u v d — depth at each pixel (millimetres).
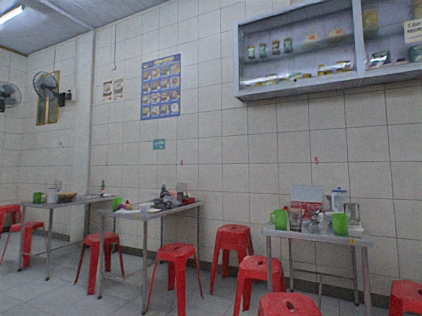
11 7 3286
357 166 2061
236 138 2580
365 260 1245
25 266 2735
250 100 2526
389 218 1932
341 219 1352
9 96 4170
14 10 3281
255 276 1577
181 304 1790
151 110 3144
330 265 2087
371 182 2006
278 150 2370
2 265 2798
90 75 3673
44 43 4245
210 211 2642
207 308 1918
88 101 3641
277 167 2361
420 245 1833
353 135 2094
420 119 1898
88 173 3553
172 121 2979
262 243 2362
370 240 1229
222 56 2743
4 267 2740
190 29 2978
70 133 3866
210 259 2593
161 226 2846
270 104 2446
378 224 1960
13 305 1981
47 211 3959
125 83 3405
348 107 2130
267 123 2443
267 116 2449
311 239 1347
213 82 2767
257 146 2469
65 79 4053
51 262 2874
